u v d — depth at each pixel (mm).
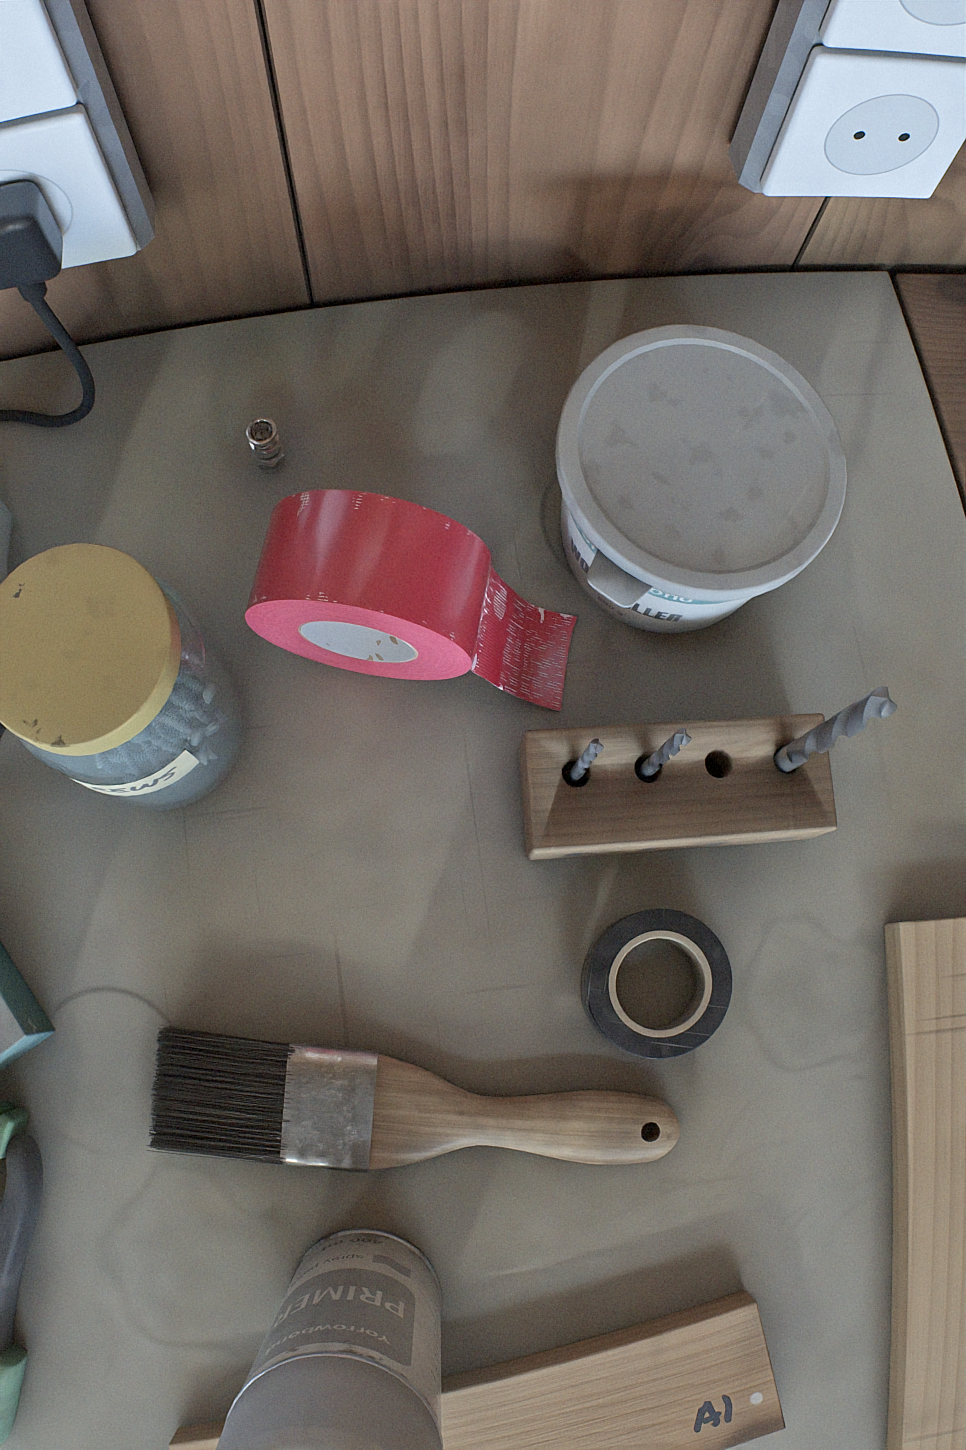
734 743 426
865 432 497
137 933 443
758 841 443
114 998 437
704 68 374
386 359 501
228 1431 241
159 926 444
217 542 480
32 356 501
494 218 463
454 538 394
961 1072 415
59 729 332
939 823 456
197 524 482
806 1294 412
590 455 398
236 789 456
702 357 408
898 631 475
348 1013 437
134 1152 423
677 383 405
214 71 349
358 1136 411
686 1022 418
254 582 406
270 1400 245
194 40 331
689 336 409
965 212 475
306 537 386
